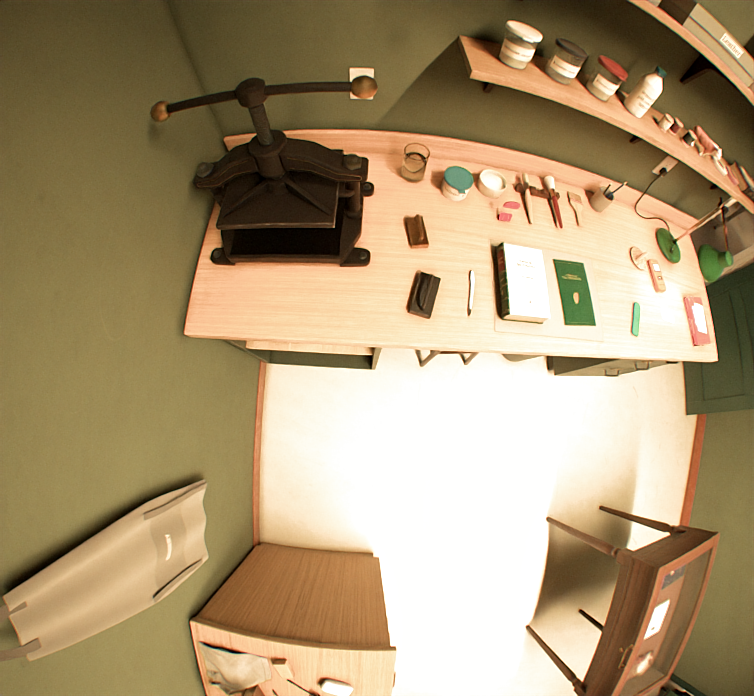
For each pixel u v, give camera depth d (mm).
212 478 1027
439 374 1729
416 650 1336
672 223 1006
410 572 1475
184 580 712
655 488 1567
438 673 1282
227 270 873
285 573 1151
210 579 882
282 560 1278
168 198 683
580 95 503
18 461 263
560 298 878
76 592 277
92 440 459
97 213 440
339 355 1626
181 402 844
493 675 1260
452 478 1604
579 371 1473
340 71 682
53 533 299
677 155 510
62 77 229
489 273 891
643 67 430
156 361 715
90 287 456
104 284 498
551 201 969
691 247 985
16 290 274
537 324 858
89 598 298
